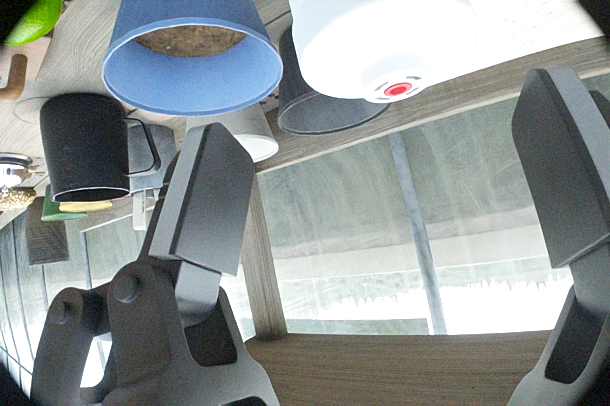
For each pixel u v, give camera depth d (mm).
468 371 229
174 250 55
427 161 478
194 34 192
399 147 404
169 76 215
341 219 555
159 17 129
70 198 323
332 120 324
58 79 259
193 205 61
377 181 520
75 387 50
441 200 468
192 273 61
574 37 202
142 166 391
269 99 399
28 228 616
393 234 507
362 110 310
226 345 62
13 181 397
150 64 203
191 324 65
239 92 224
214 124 71
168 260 59
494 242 420
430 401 200
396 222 504
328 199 568
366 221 531
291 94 242
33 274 1486
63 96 278
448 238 453
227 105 228
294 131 309
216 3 139
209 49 215
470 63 237
